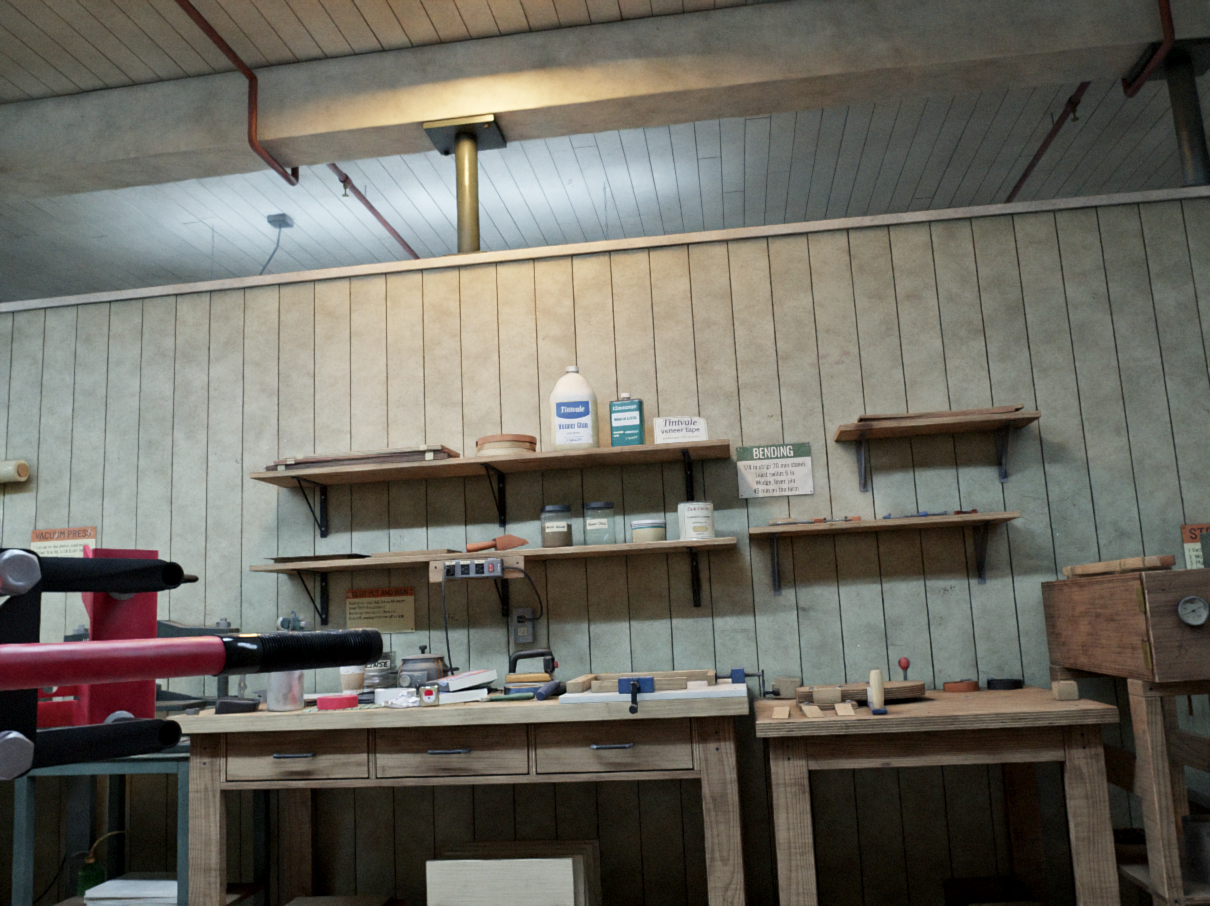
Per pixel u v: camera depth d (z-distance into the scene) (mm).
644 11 3461
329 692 3336
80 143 3729
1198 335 3134
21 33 3376
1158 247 3194
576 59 3501
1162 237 3197
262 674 3378
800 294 3331
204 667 815
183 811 2767
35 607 934
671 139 4414
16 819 2831
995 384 3197
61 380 3661
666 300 3390
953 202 5258
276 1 3293
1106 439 3124
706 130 4346
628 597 3262
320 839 3263
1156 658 2217
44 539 3563
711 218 5326
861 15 3382
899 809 3036
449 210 5058
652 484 3298
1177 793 2782
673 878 3094
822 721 2393
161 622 3081
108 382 3632
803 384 3282
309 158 3782
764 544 3218
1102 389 3149
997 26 3311
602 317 3413
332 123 3593
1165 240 3194
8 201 3994
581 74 3489
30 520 3588
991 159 4759
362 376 3498
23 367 3691
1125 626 2373
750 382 3307
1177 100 3286
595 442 3127
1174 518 3059
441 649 3308
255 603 3421
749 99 3509
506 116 3545
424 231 5309
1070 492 3114
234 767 2644
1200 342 3130
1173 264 3179
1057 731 2358
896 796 3043
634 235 5515
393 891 3204
